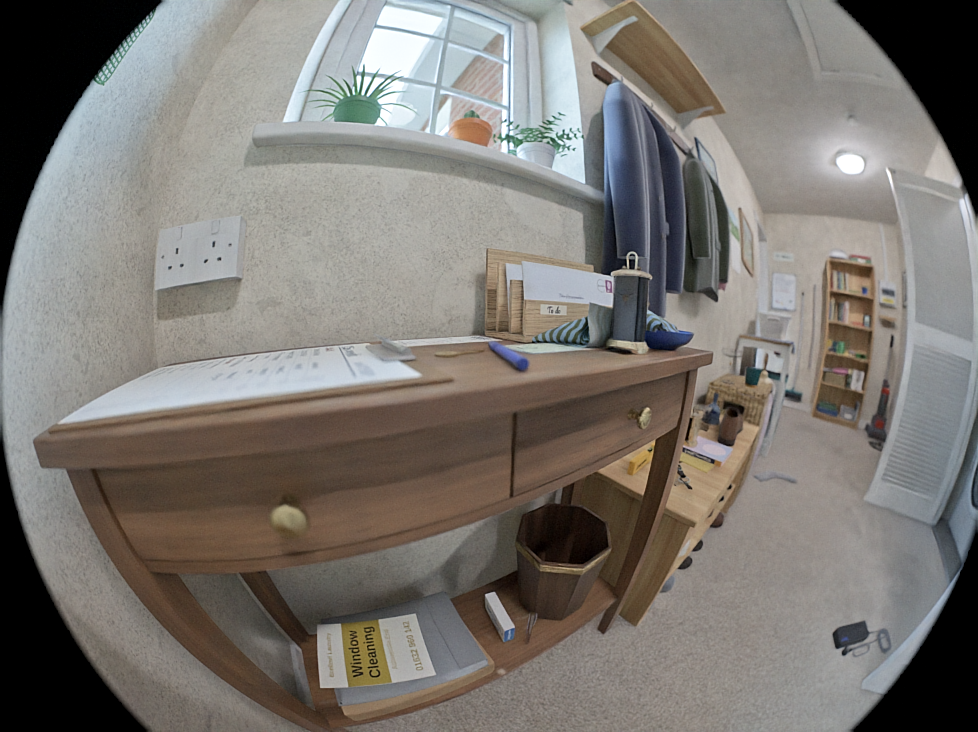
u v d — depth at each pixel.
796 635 0.288
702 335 1.144
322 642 0.313
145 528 0.071
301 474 0.142
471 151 0.403
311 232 0.337
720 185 1.169
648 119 0.561
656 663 0.433
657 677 0.387
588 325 0.347
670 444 0.433
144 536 0.069
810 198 1.420
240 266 0.279
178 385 0.127
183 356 0.255
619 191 0.498
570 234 0.596
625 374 0.253
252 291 0.307
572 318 0.432
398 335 0.446
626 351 0.331
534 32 0.540
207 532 0.105
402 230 0.412
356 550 0.171
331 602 0.442
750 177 1.662
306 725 0.134
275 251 0.313
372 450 0.166
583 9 0.448
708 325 1.179
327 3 0.158
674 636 0.503
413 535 0.195
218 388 0.129
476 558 0.638
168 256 0.192
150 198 0.137
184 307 0.244
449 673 0.310
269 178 0.274
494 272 0.473
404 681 0.279
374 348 0.270
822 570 0.451
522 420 0.226
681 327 0.987
